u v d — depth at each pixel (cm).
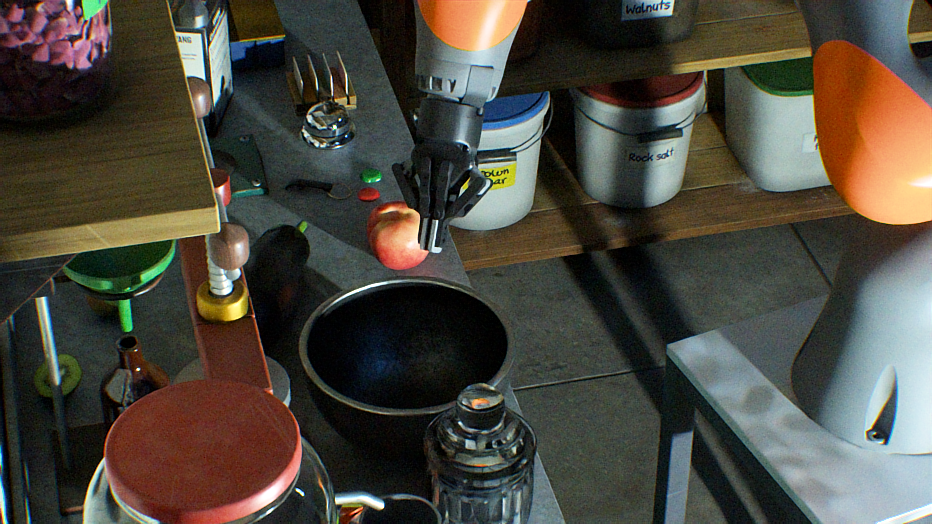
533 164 386.4
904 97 205.3
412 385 236.3
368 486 224.1
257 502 145.5
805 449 226.8
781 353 240.5
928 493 221.0
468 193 223.7
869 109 205.9
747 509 341.6
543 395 365.7
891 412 225.4
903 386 222.8
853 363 224.6
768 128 389.6
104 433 229.7
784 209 395.2
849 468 224.3
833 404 227.7
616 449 353.9
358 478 225.2
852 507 219.3
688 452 250.8
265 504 146.2
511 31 222.9
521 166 382.6
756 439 228.2
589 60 366.4
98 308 246.2
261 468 147.4
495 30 220.7
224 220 171.7
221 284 182.0
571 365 372.5
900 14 210.8
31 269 129.8
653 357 374.3
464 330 235.2
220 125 283.8
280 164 275.8
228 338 181.5
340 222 264.7
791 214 394.0
